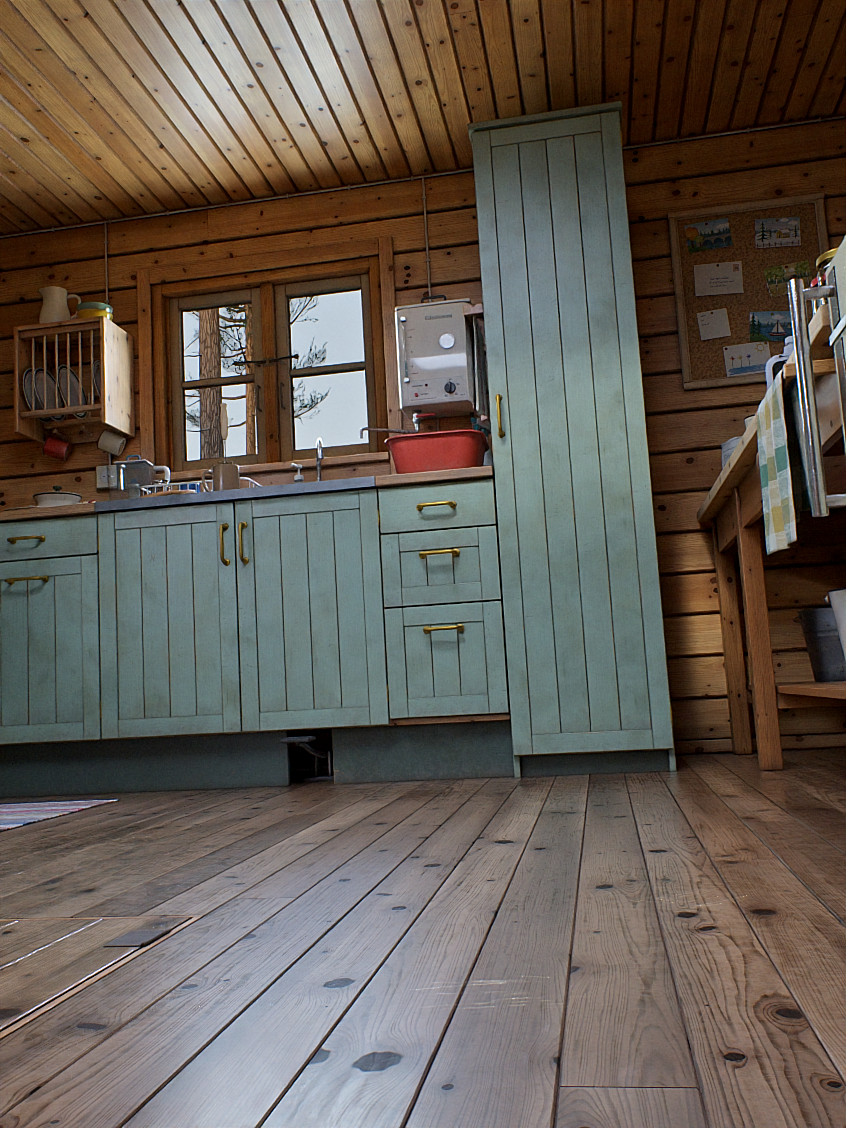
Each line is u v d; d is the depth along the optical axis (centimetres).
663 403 343.4
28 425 365.8
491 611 287.2
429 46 294.9
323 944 108.9
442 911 121.4
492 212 300.9
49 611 311.5
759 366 338.0
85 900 141.1
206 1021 85.2
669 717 275.4
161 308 380.6
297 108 322.3
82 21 275.5
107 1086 72.0
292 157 351.6
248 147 343.6
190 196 374.8
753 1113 61.7
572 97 325.0
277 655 297.2
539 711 282.1
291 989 93.0
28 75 297.7
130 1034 83.0
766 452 174.0
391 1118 63.9
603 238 294.5
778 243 341.5
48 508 312.9
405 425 358.4
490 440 352.4
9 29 277.0
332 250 369.7
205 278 380.2
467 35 290.9
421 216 366.5
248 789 294.5
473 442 299.9
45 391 361.2
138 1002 91.7
